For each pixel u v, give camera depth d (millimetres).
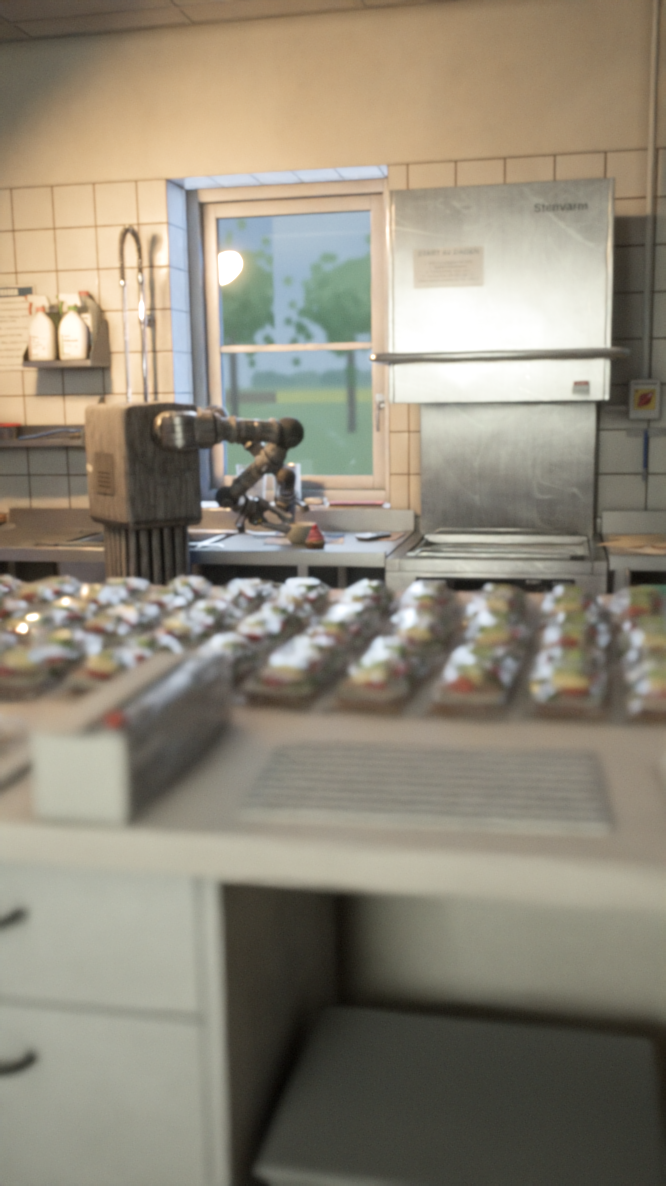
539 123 3555
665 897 909
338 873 967
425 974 1579
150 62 3783
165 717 1111
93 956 1057
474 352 2992
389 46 3611
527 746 1229
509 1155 1104
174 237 3932
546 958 1537
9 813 1052
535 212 2998
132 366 3980
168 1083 1064
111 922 1047
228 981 1058
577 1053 1273
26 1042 1091
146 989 1051
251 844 980
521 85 3547
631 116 3494
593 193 2959
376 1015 1359
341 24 3631
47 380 4058
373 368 4043
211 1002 1039
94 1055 1076
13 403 4102
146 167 3848
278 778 1125
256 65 3711
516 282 3040
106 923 1048
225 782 1128
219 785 1120
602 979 1525
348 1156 1106
